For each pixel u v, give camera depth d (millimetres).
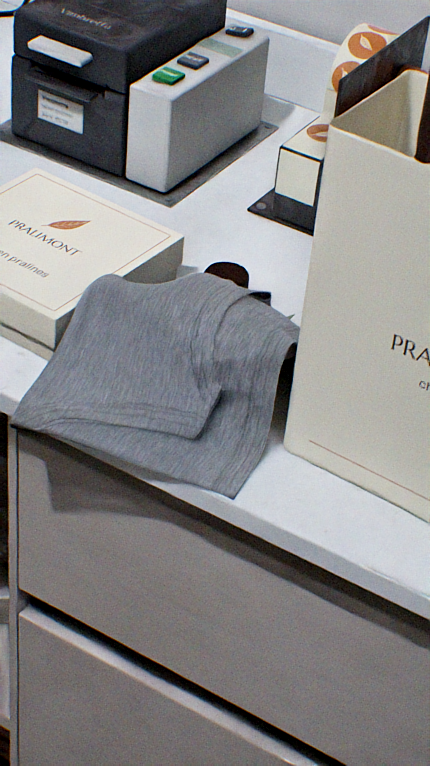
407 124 992
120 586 1149
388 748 1072
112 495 1099
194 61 1308
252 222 1300
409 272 914
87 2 1330
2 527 1477
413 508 1007
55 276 1127
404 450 987
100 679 1227
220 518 1066
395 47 1272
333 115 1305
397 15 1398
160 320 1056
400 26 1402
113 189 1326
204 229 1284
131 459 1030
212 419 1050
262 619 1077
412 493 1002
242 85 1366
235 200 1328
